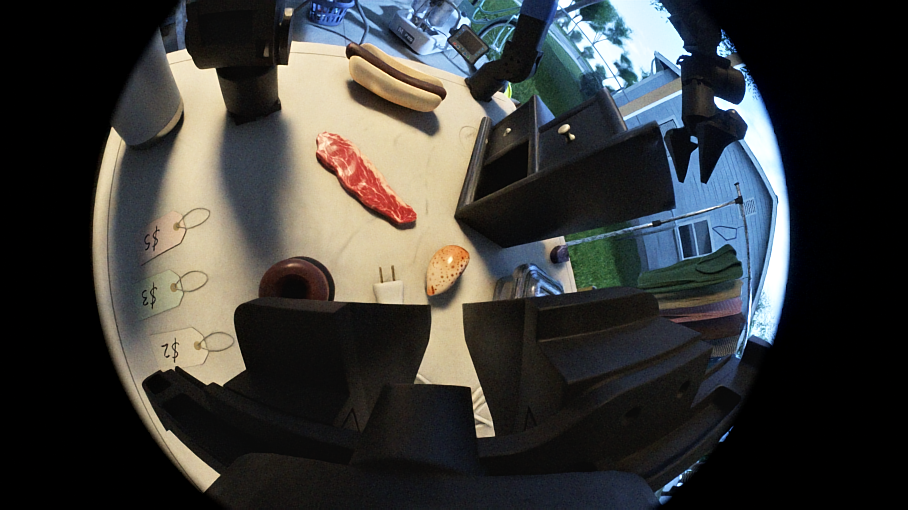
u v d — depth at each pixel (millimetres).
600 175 147
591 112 172
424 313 88
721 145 128
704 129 135
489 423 222
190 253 116
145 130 73
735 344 470
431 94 246
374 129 243
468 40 1204
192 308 108
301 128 193
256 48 87
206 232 127
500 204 226
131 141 65
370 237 214
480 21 1618
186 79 113
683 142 208
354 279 195
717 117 120
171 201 109
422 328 84
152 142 88
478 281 281
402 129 267
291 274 59
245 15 63
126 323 60
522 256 347
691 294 779
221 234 135
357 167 210
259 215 158
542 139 224
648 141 102
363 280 200
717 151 137
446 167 295
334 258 189
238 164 151
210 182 134
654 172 120
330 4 850
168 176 107
